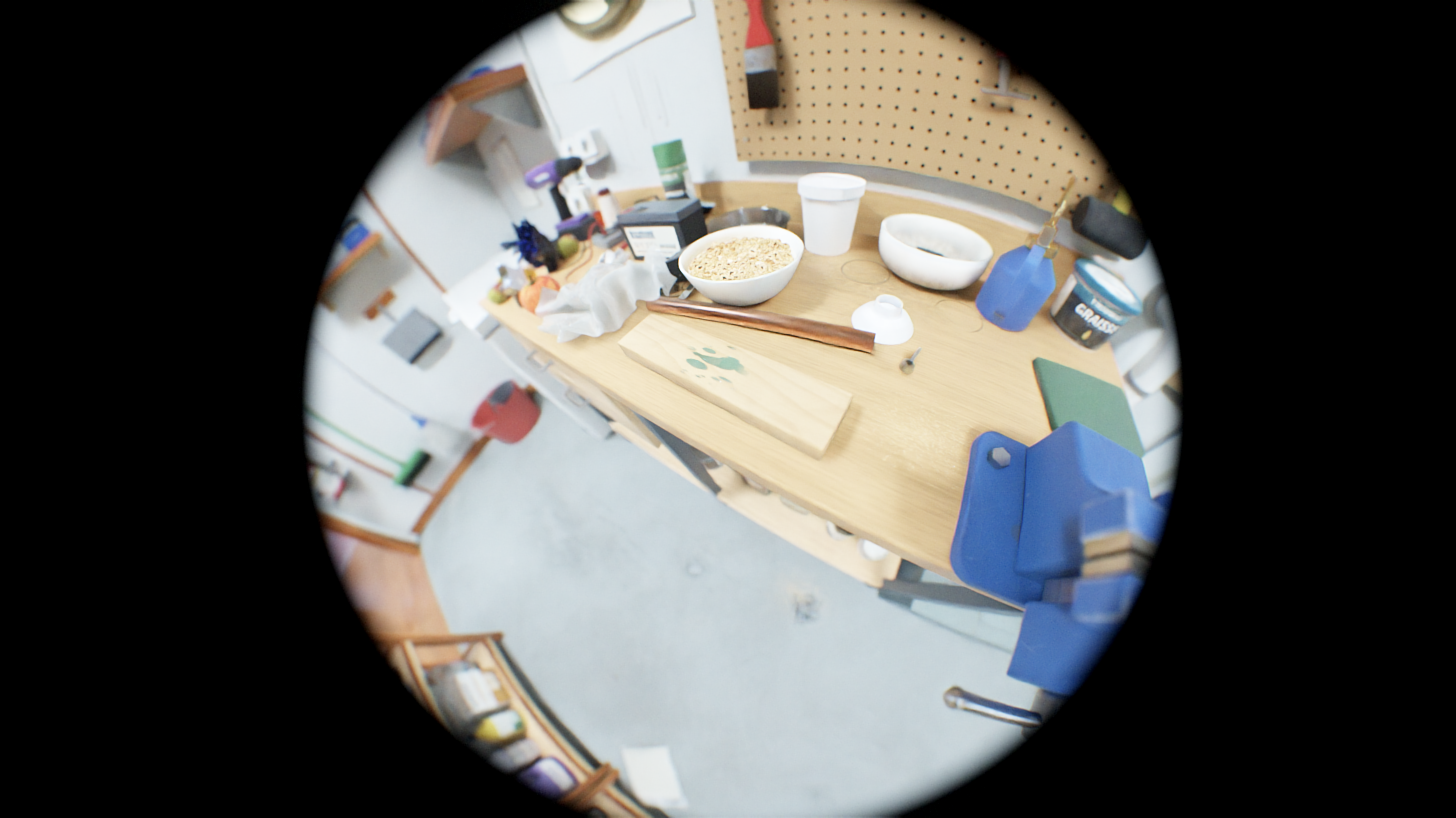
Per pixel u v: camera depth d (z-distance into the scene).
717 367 0.245
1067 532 0.095
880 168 0.332
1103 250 0.201
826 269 0.364
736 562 0.934
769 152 0.380
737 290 0.274
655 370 0.280
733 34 0.230
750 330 0.306
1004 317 0.235
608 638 0.806
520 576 0.954
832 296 0.325
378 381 0.777
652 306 0.341
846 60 0.214
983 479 0.164
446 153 0.579
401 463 0.918
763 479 0.212
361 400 0.714
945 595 0.368
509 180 0.807
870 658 0.685
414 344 0.869
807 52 0.224
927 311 0.291
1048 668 0.061
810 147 0.344
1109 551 0.050
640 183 0.585
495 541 1.056
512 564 0.987
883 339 0.266
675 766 0.528
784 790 0.456
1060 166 0.168
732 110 0.341
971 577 0.131
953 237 0.324
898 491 0.185
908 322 0.264
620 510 1.100
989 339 0.255
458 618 0.826
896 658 0.668
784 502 0.806
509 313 0.455
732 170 0.459
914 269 0.285
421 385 0.985
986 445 0.177
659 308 0.338
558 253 0.517
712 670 0.728
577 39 0.280
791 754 0.535
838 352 0.270
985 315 0.271
